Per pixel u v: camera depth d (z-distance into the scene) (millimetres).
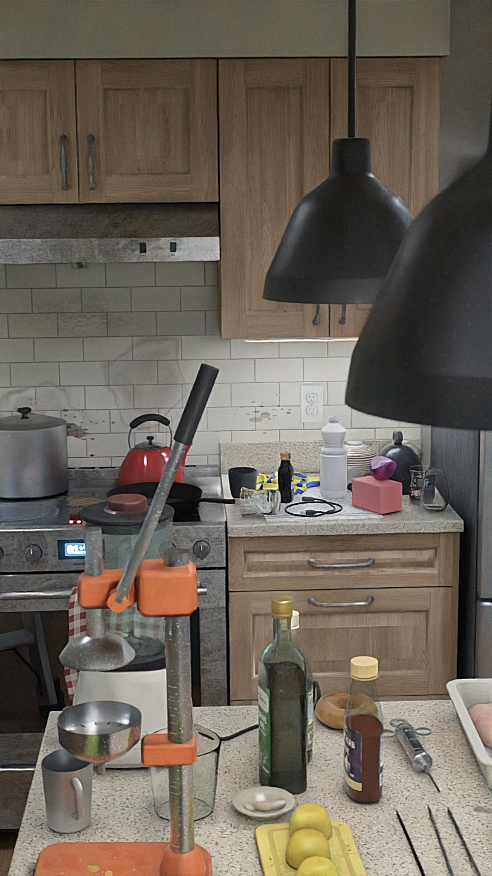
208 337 3900
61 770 1788
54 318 3868
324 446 3600
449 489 3690
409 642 3466
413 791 1856
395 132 3495
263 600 3423
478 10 3764
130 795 1854
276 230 3531
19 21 3380
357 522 3375
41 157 3469
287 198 3516
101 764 1558
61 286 3851
